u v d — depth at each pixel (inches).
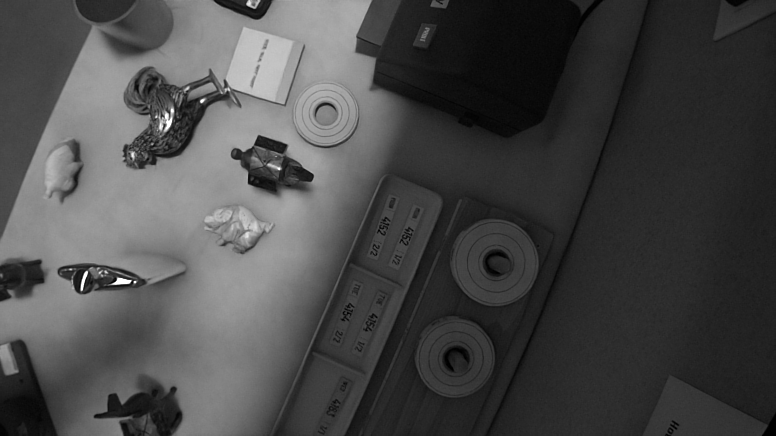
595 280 15.62
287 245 18.92
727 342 8.83
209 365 18.59
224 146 19.38
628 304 13.17
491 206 18.76
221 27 19.86
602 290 14.91
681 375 9.80
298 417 18.16
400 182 18.59
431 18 15.34
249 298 18.78
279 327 18.63
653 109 16.16
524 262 17.36
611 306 14.00
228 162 19.32
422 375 17.12
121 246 19.16
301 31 19.71
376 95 19.34
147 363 18.68
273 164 16.62
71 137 19.68
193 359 18.63
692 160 12.77
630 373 11.68
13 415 16.86
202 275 18.93
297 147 19.27
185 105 18.31
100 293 19.02
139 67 19.85
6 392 18.35
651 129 15.80
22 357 18.47
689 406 8.95
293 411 18.19
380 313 18.34
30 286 19.15
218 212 18.41
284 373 18.45
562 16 14.82
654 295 12.15
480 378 17.02
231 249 18.98
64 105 19.83
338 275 18.73
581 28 19.29
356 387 18.13
